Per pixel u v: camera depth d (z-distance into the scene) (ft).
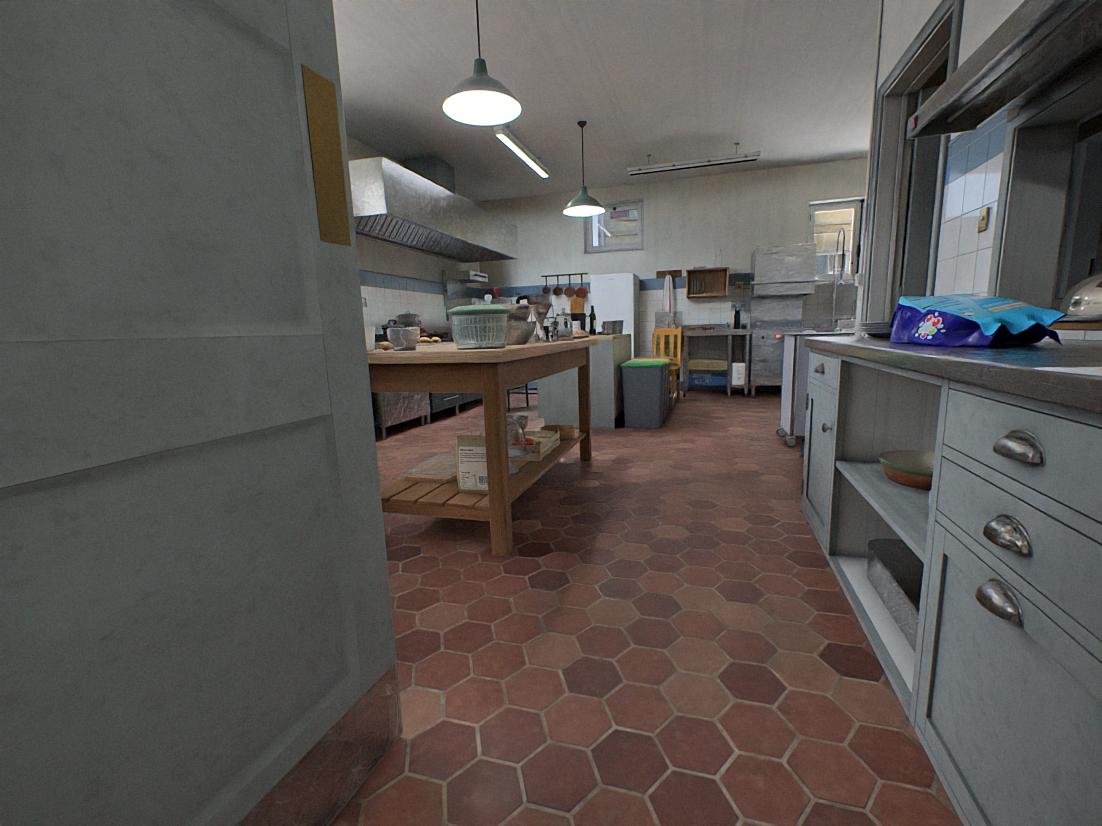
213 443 2.477
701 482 10.217
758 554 6.969
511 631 5.359
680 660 4.810
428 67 12.661
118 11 2.058
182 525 2.346
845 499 5.868
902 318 4.606
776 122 16.851
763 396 21.906
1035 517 2.270
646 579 6.369
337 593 3.326
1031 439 2.291
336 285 3.213
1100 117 4.779
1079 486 2.009
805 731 3.935
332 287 3.181
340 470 3.287
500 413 6.795
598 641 5.141
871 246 9.696
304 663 3.056
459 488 7.773
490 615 5.674
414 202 15.300
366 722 3.589
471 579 6.512
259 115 2.675
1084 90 4.363
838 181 21.233
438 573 6.705
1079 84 4.301
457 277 22.603
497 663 4.853
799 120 16.751
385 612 3.766
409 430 16.746
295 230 2.932
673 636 5.183
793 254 20.029
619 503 9.152
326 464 3.205
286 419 2.874
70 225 1.923
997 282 5.482
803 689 4.386
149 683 2.230
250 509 2.680
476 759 3.777
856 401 5.658
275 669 2.858
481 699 4.384
